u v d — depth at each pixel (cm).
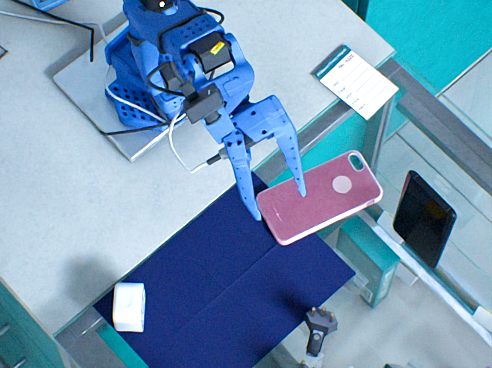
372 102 161.7
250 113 126.5
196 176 157.7
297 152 127.4
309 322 147.4
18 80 162.8
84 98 160.5
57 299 151.1
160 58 156.2
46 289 151.6
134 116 158.4
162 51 134.0
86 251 153.6
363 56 164.9
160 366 147.9
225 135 126.8
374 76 163.2
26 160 158.3
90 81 161.4
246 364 148.1
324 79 163.0
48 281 152.0
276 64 164.2
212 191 156.9
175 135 160.0
